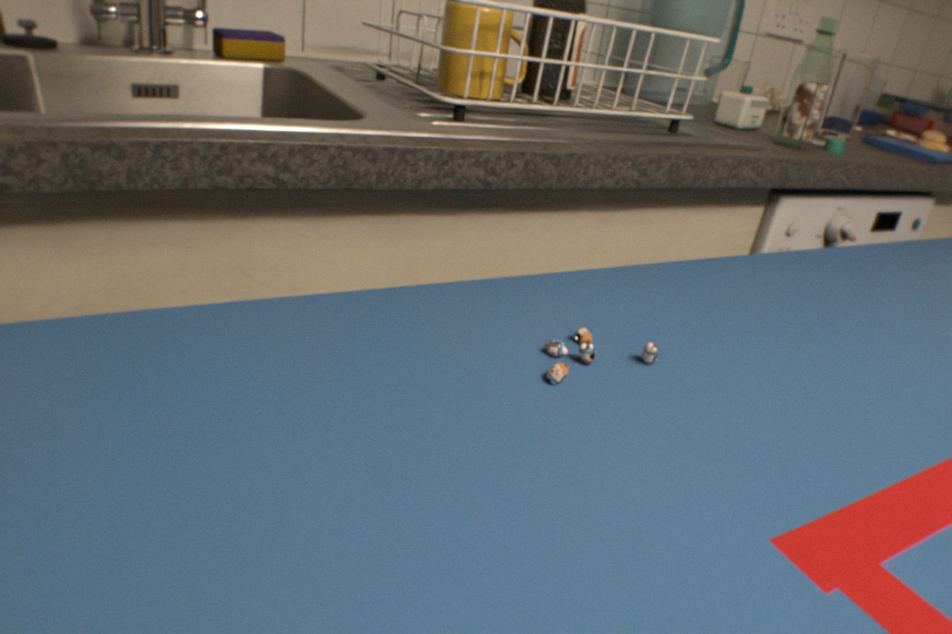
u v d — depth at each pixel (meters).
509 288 0.508
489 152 0.587
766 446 0.359
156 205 0.509
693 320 0.503
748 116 0.965
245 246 0.560
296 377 0.353
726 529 0.293
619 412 0.369
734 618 0.248
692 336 0.476
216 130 0.496
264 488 0.275
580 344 0.438
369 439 0.314
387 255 0.631
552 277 0.543
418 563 0.251
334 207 0.582
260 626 0.216
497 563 0.256
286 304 0.429
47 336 0.352
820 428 0.385
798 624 0.248
